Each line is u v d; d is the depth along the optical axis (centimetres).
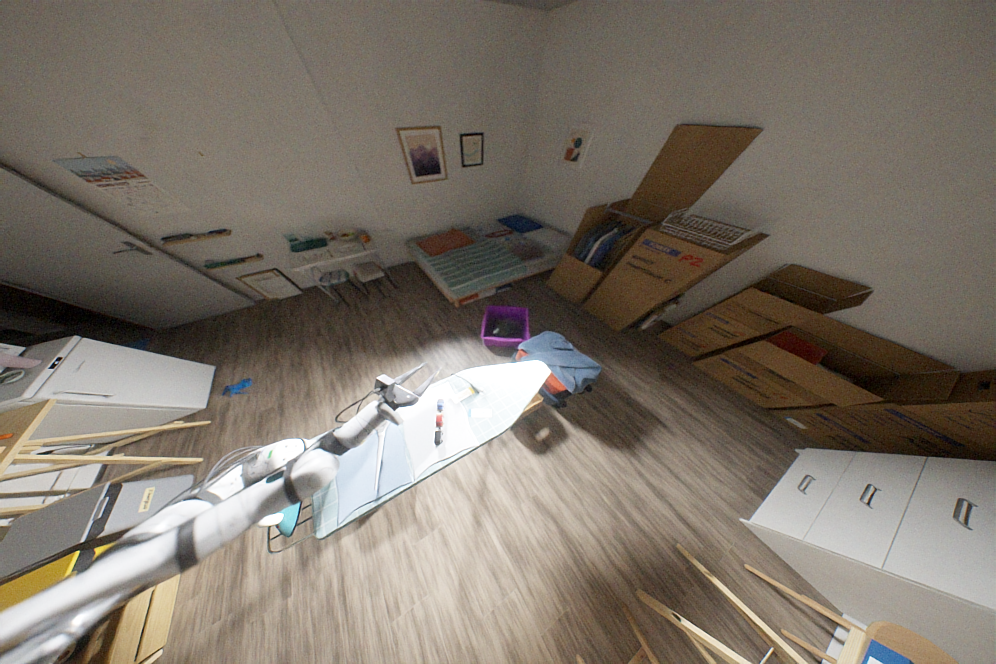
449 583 104.0
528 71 195.2
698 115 136.1
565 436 149.1
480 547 112.3
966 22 75.9
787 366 135.5
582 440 147.3
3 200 123.8
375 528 117.5
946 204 93.0
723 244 128.0
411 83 168.0
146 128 132.4
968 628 65.6
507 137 233.9
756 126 121.1
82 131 124.0
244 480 51.9
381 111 173.1
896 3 82.4
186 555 27.8
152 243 175.2
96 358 124.6
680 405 163.8
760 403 162.2
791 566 106.8
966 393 98.1
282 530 63.9
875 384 125.7
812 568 98.0
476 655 90.5
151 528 33.9
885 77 90.0
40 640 24.0
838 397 123.4
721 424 154.0
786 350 146.3
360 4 131.1
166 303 203.5
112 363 129.5
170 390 147.6
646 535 115.1
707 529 116.5
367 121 174.1
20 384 100.9
